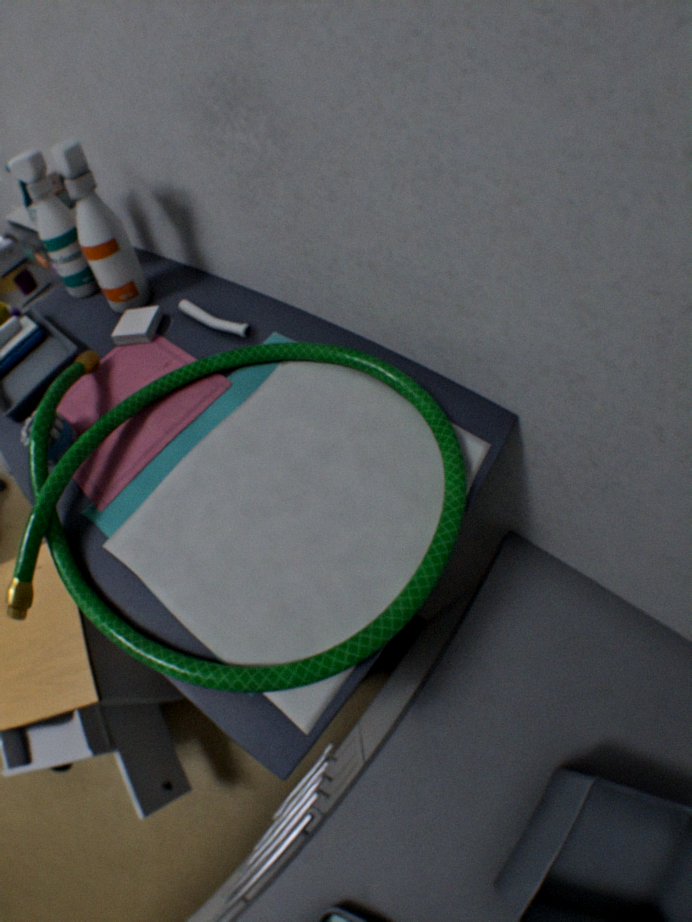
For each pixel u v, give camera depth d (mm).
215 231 413
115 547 282
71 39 253
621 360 238
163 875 767
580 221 190
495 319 289
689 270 162
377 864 285
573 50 117
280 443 332
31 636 694
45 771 916
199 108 278
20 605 233
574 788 270
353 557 279
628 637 401
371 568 274
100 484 314
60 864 722
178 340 411
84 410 361
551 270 228
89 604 243
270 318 423
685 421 228
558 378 288
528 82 145
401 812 318
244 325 395
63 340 406
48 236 386
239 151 300
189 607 259
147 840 833
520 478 408
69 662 672
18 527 1446
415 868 280
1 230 1134
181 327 423
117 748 680
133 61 257
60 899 638
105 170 436
